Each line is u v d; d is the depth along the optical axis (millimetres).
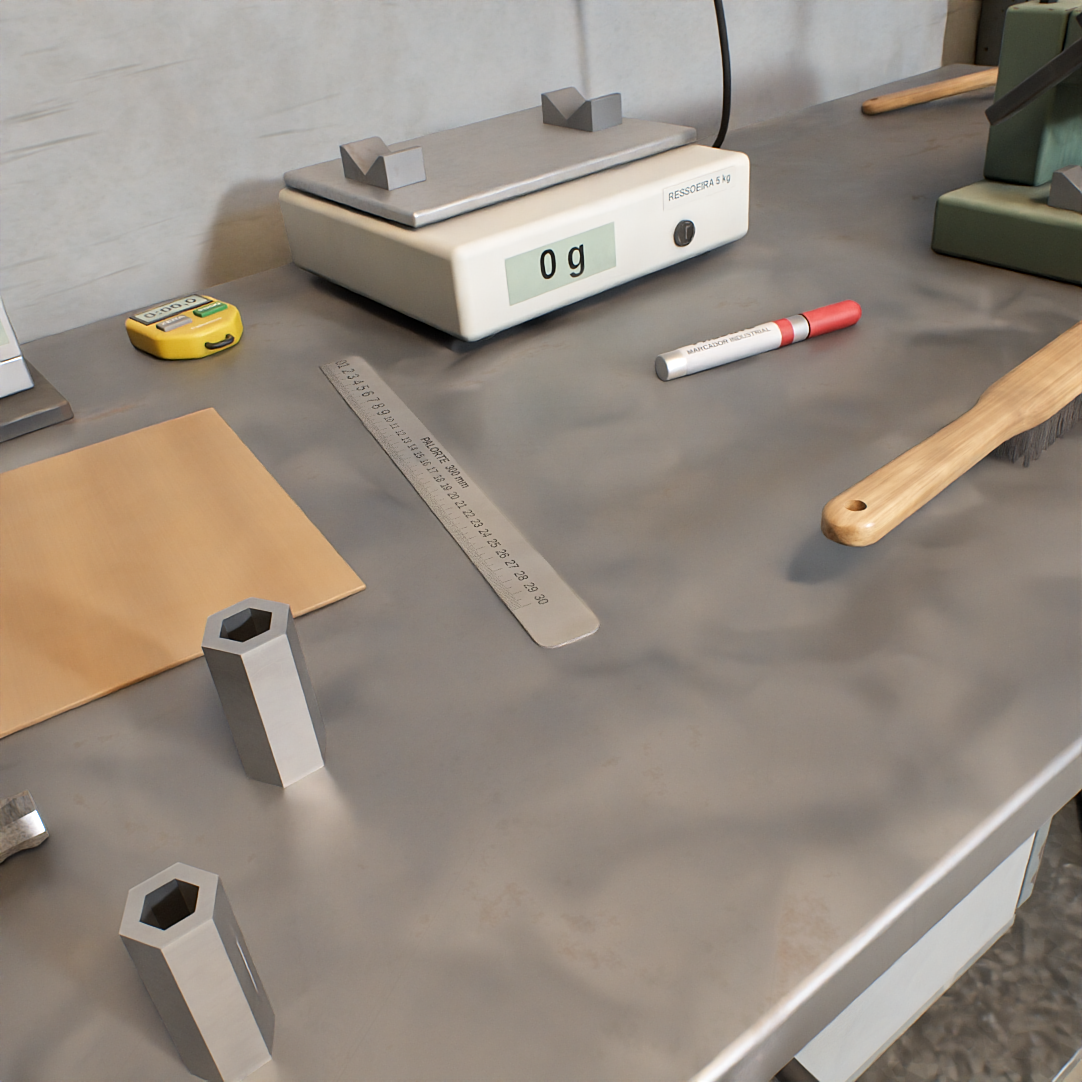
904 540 445
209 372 669
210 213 831
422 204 652
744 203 745
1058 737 344
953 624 396
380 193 683
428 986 289
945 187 852
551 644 407
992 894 442
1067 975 994
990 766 337
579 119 778
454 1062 270
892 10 1219
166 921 257
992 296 655
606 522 478
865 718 359
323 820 343
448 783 352
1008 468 485
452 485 517
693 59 1067
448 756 363
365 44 852
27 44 709
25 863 340
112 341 732
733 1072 267
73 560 487
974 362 580
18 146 730
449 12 885
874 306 659
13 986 302
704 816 330
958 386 558
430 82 901
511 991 286
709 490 493
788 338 613
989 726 351
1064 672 369
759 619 409
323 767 364
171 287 836
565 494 502
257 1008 270
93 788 366
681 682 383
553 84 977
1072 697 359
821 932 292
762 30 1109
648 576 440
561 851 324
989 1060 934
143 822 350
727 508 478
